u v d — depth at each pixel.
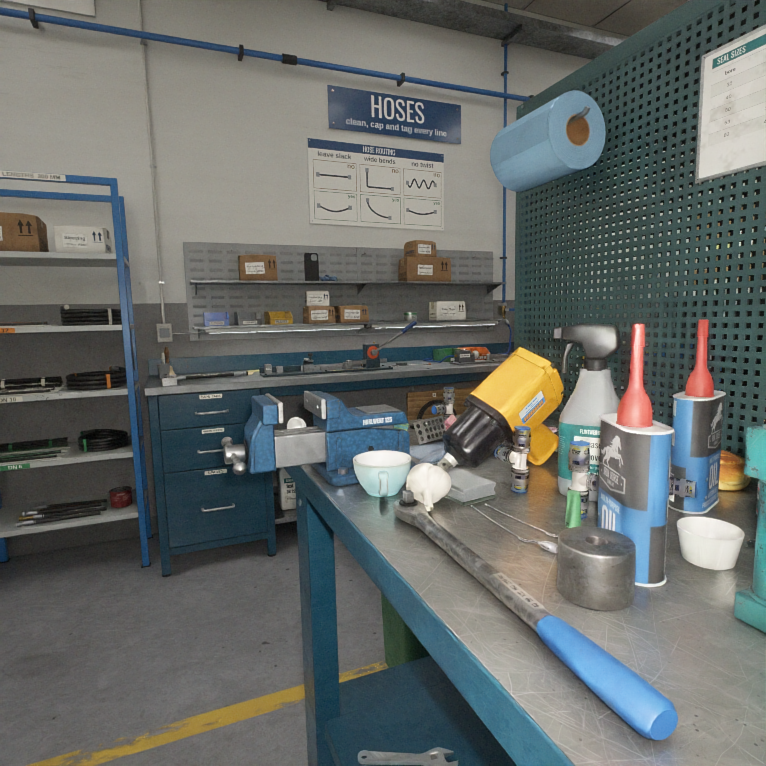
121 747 1.452
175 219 2.788
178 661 1.815
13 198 2.507
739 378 0.922
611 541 0.522
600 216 1.217
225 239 2.896
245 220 2.925
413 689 1.284
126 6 2.598
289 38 2.909
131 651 1.876
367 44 3.080
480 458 0.826
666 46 1.009
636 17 3.556
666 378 1.059
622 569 0.492
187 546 2.440
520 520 0.714
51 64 2.507
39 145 2.524
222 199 2.867
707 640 0.450
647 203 1.072
